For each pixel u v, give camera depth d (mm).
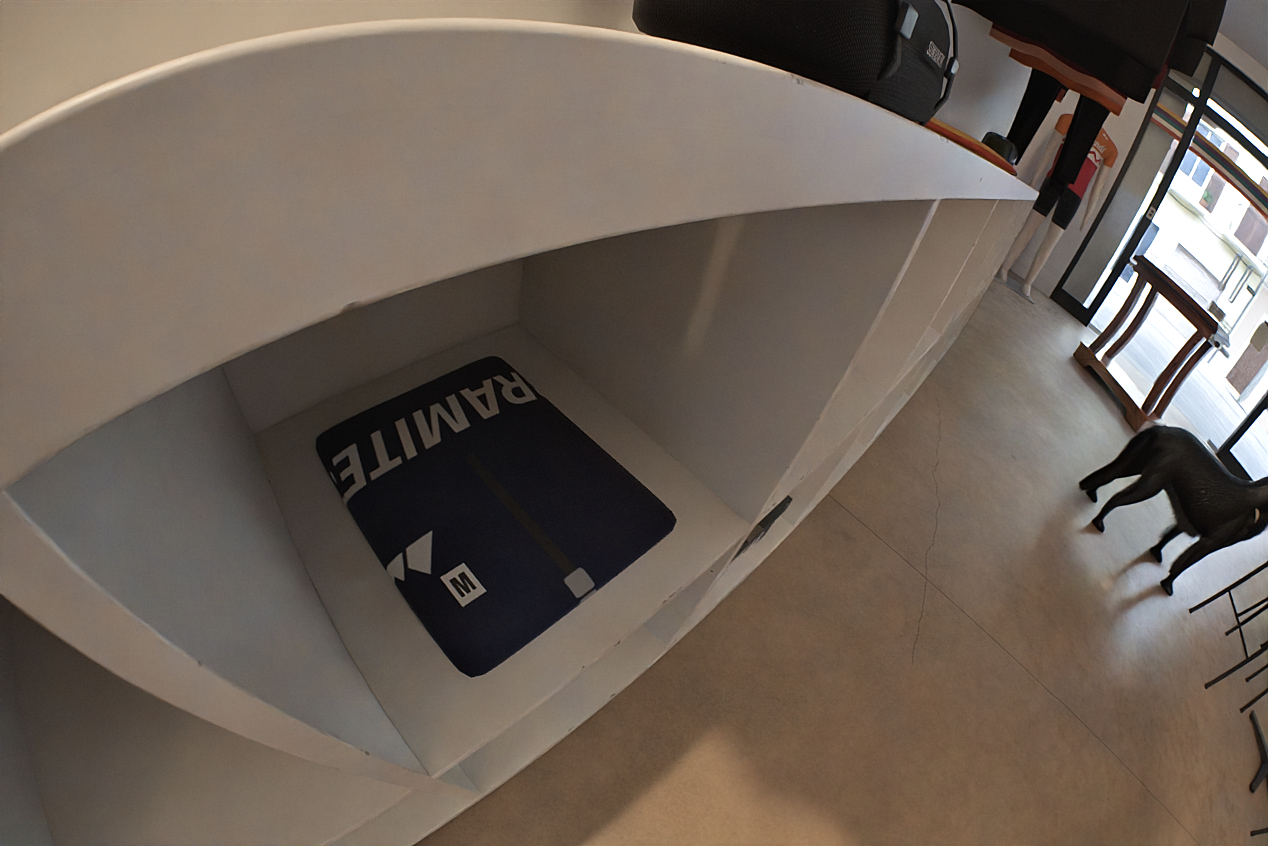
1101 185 2232
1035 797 626
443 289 499
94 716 182
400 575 346
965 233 497
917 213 242
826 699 768
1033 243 3263
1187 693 801
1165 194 2114
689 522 457
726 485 471
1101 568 1128
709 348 412
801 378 359
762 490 438
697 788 634
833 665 817
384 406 454
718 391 426
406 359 522
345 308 53
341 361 455
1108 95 633
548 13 350
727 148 84
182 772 195
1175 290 1597
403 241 54
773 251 327
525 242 68
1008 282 3097
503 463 430
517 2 323
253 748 232
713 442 458
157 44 143
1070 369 2240
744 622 854
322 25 230
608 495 430
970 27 921
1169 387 1879
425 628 337
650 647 722
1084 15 355
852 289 297
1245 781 506
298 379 425
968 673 832
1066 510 1288
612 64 55
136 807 156
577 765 631
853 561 994
